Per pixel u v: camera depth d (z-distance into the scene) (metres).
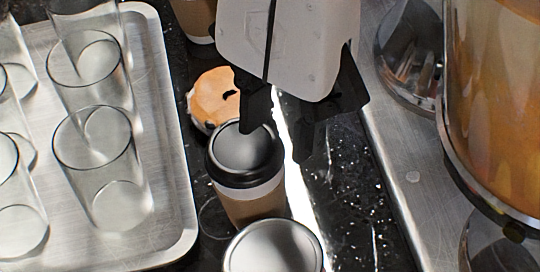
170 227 0.951
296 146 0.809
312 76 0.758
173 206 0.961
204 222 0.955
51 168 1.009
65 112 1.050
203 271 0.924
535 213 0.656
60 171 1.005
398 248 0.915
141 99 1.048
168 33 1.105
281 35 0.748
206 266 0.927
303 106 0.788
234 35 0.778
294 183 0.970
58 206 0.981
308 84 0.753
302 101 0.786
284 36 0.745
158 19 1.094
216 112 0.987
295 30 0.736
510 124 0.610
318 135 0.810
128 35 1.105
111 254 0.941
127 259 0.920
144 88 1.057
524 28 0.546
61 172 1.004
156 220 0.958
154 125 1.026
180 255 0.915
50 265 0.942
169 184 0.977
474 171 0.679
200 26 1.058
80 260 0.941
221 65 1.069
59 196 0.987
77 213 0.973
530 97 0.581
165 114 1.015
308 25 0.728
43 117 1.049
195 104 0.997
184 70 1.071
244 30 0.768
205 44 1.089
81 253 0.946
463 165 0.693
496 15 0.558
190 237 0.926
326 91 0.756
